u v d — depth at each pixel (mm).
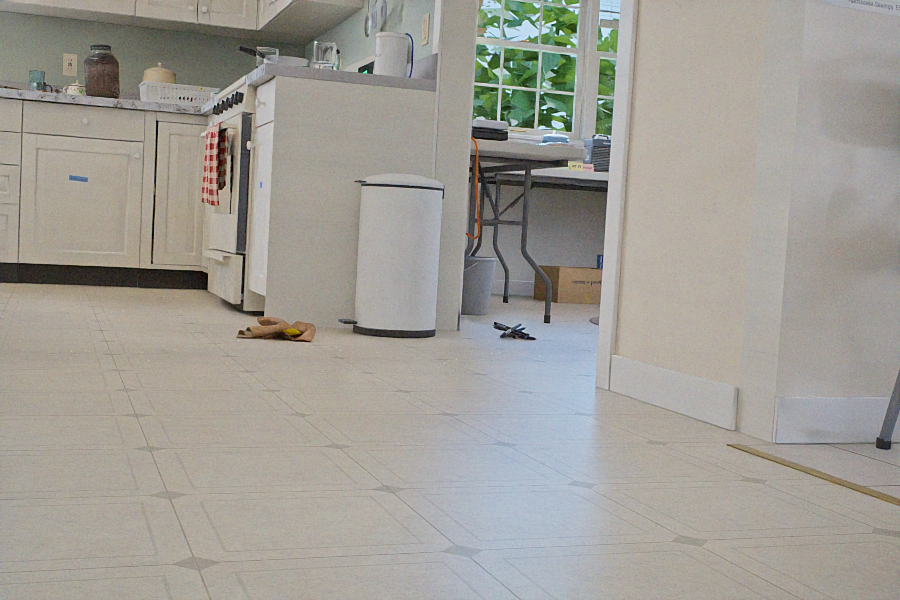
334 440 1930
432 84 4086
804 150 2131
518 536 1383
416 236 3784
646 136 2652
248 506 1454
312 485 1590
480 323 4592
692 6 2480
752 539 1434
